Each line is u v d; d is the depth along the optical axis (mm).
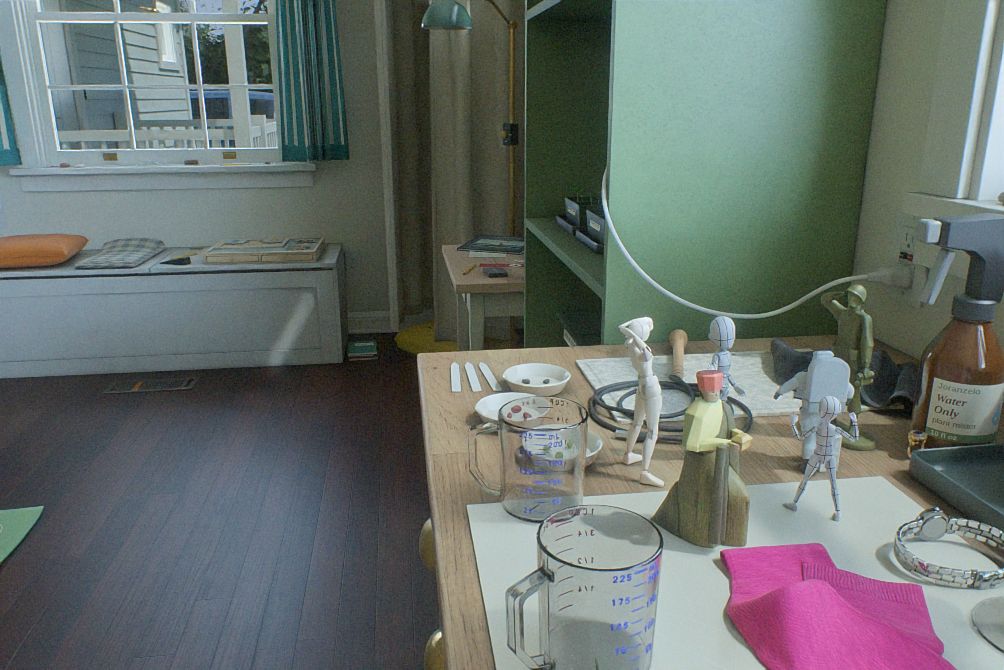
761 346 1035
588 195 1729
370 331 3906
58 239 3325
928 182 933
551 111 1667
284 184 3657
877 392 841
